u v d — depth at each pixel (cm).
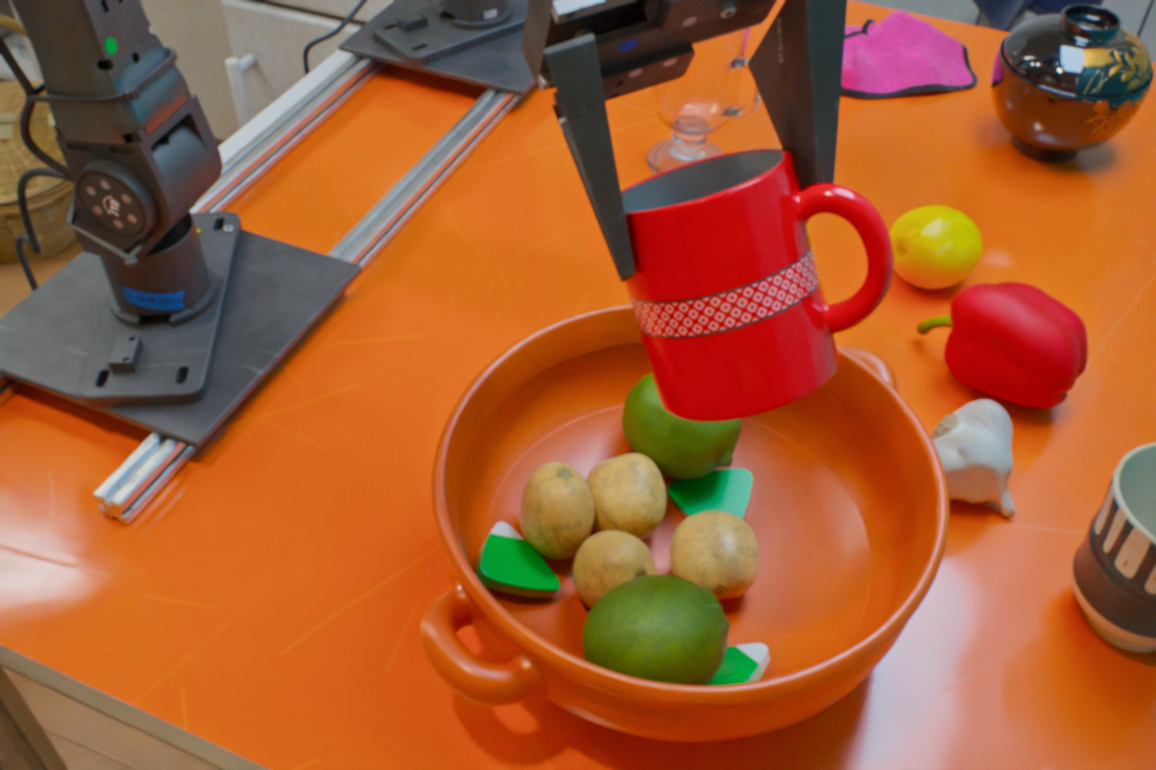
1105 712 57.2
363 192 88.6
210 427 66.6
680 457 61.5
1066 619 61.2
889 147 94.9
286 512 65.4
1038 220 87.8
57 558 62.7
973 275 82.7
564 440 66.0
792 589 60.3
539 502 58.3
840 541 61.4
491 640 52.5
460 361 74.9
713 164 49.0
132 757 144.0
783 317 44.2
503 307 79.0
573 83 39.2
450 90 100.2
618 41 41.0
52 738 145.6
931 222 77.4
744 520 64.0
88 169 62.0
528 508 59.1
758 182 42.5
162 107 61.9
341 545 63.8
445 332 77.0
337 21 171.8
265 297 75.2
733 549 57.8
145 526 64.5
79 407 71.2
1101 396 73.8
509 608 57.6
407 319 77.9
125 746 145.0
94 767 142.9
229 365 70.4
